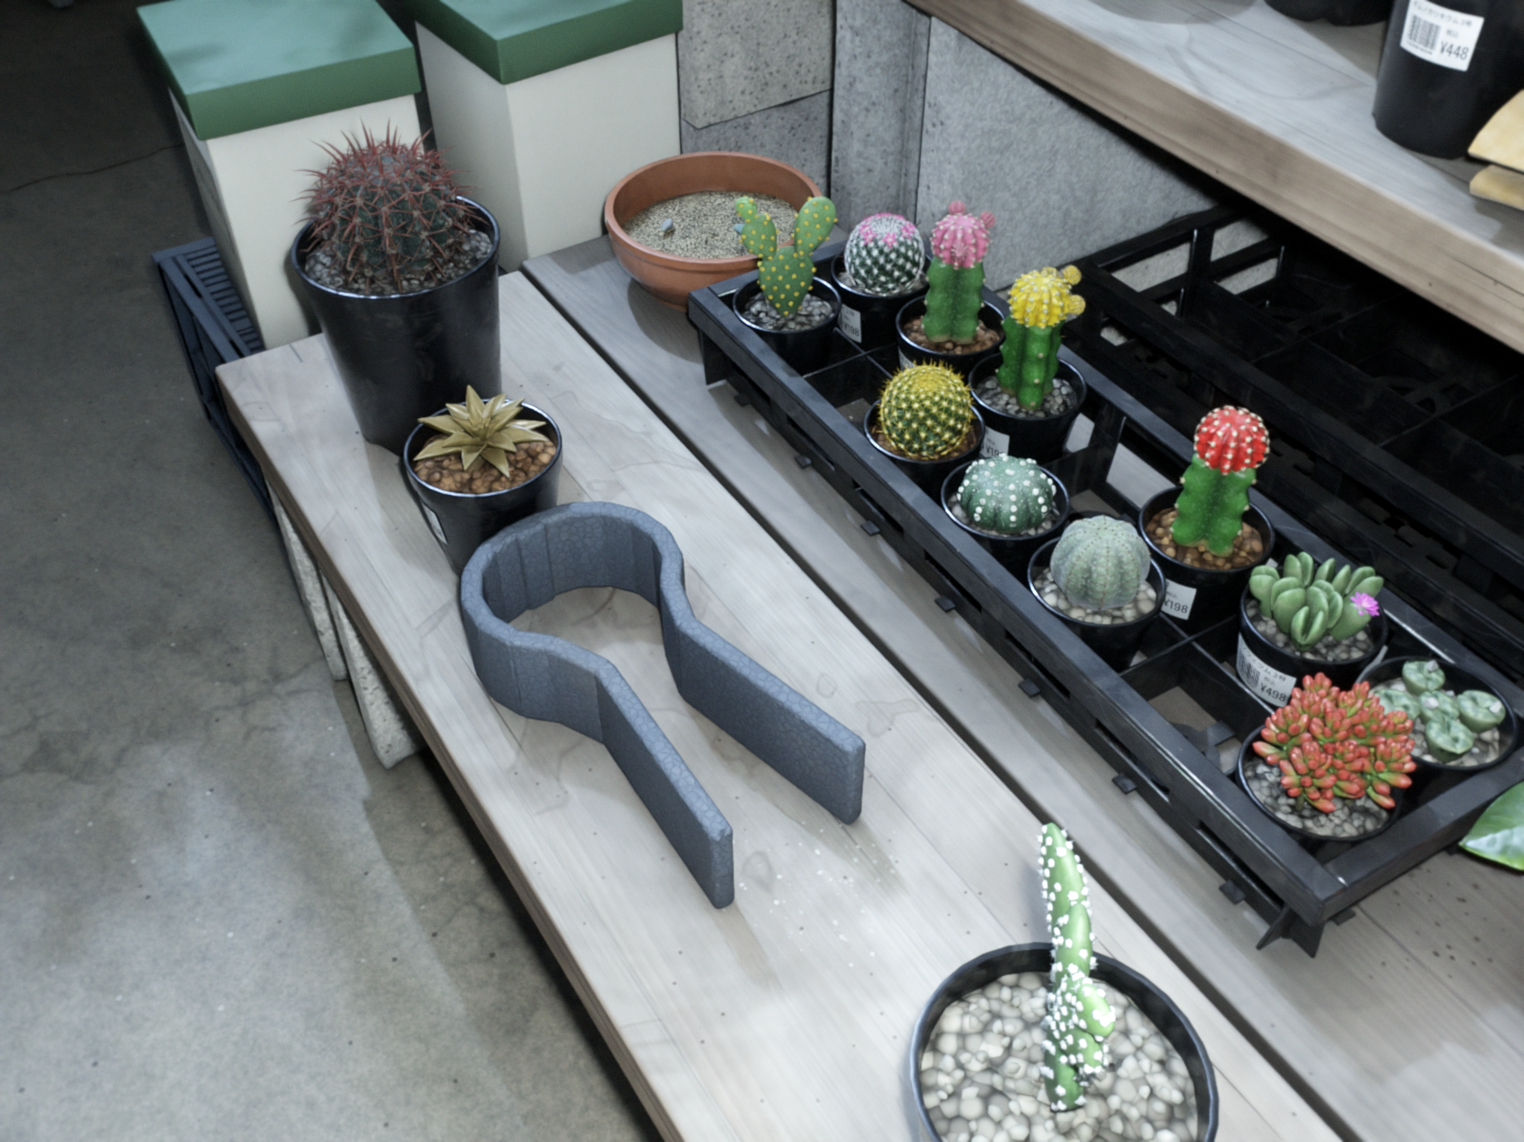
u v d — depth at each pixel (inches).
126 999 32.25
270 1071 30.98
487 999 32.11
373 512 30.33
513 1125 30.05
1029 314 27.82
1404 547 30.28
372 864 34.71
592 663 24.50
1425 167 25.03
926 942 22.85
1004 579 25.51
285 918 33.67
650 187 37.07
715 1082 21.22
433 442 27.19
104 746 37.42
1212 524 25.84
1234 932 22.93
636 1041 21.70
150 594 41.40
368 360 29.62
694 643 25.00
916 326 31.35
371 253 28.64
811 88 46.58
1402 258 24.65
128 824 35.65
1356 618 24.05
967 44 32.99
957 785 25.05
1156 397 34.39
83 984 32.53
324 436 32.17
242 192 36.33
